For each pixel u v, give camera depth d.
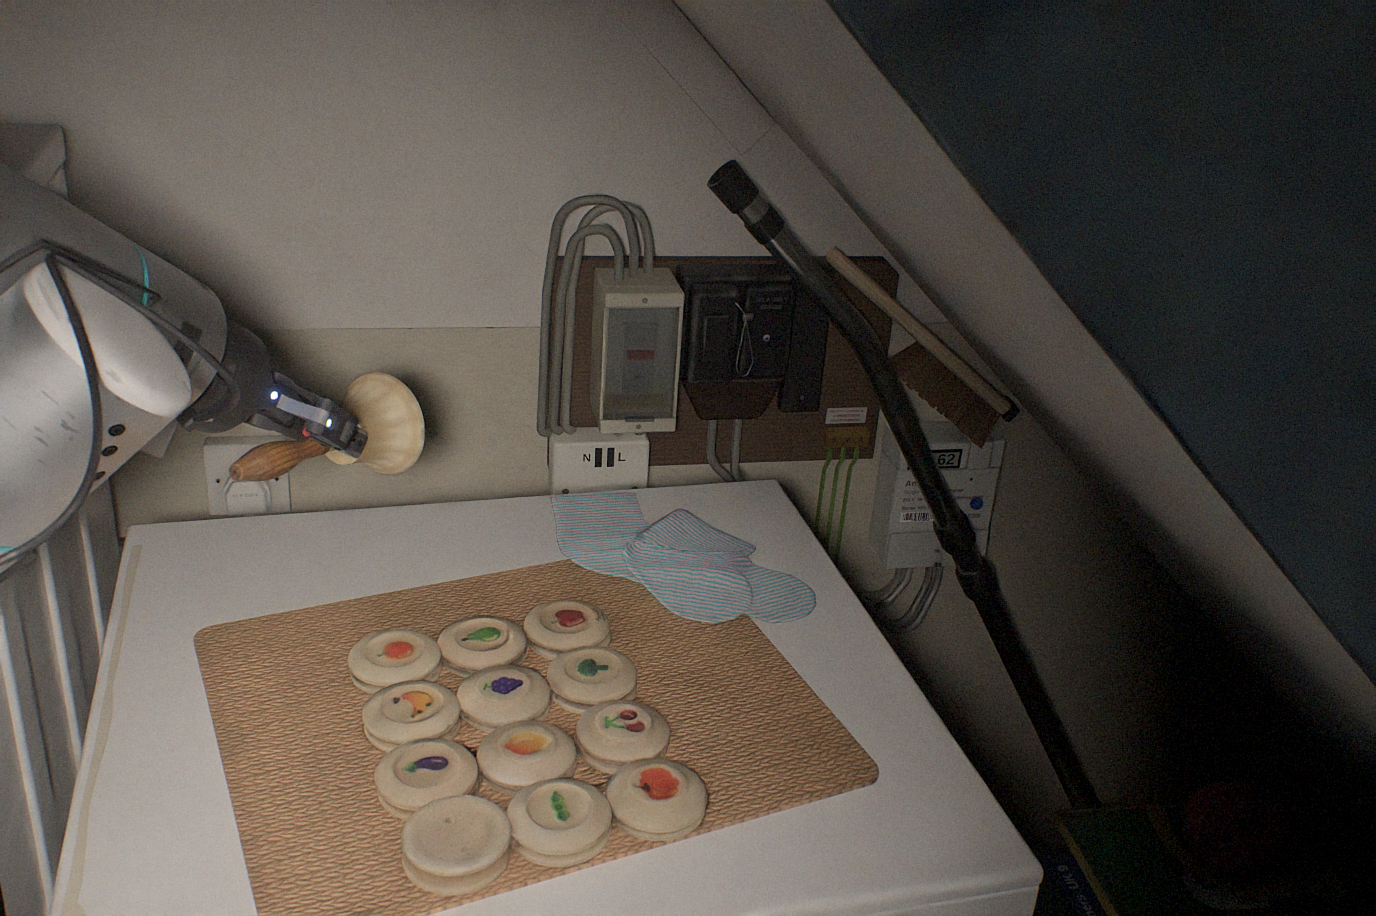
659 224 1.457
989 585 1.604
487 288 1.447
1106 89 0.473
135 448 0.694
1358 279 0.532
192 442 1.451
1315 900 1.644
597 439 1.484
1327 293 0.532
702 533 1.180
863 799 0.897
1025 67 0.463
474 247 1.424
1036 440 1.687
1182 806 1.792
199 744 0.899
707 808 0.872
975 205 0.513
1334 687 0.866
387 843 0.824
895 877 0.834
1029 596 1.799
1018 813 1.979
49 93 1.271
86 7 1.246
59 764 1.120
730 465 1.541
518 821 0.823
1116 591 1.827
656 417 1.439
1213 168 0.496
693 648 1.033
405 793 0.839
